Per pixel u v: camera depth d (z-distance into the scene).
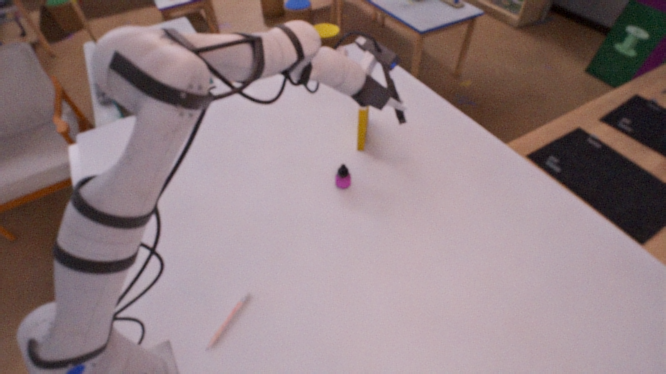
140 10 4.061
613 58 2.747
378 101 0.762
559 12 3.713
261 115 1.292
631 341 0.743
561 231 0.933
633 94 1.522
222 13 3.924
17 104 1.906
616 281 0.835
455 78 2.947
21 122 1.981
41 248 1.939
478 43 3.335
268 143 1.190
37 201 2.168
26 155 1.827
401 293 0.832
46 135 1.935
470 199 1.012
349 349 0.752
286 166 1.117
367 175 1.083
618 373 0.703
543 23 3.596
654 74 1.625
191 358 0.746
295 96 1.365
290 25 0.579
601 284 0.831
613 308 0.792
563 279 0.843
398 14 2.521
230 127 1.251
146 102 0.337
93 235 0.386
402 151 1.149
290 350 0.753
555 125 1.393
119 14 4.009
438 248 0.909
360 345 0.757
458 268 0.870
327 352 0.749
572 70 3.000
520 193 1.022
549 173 1.218
